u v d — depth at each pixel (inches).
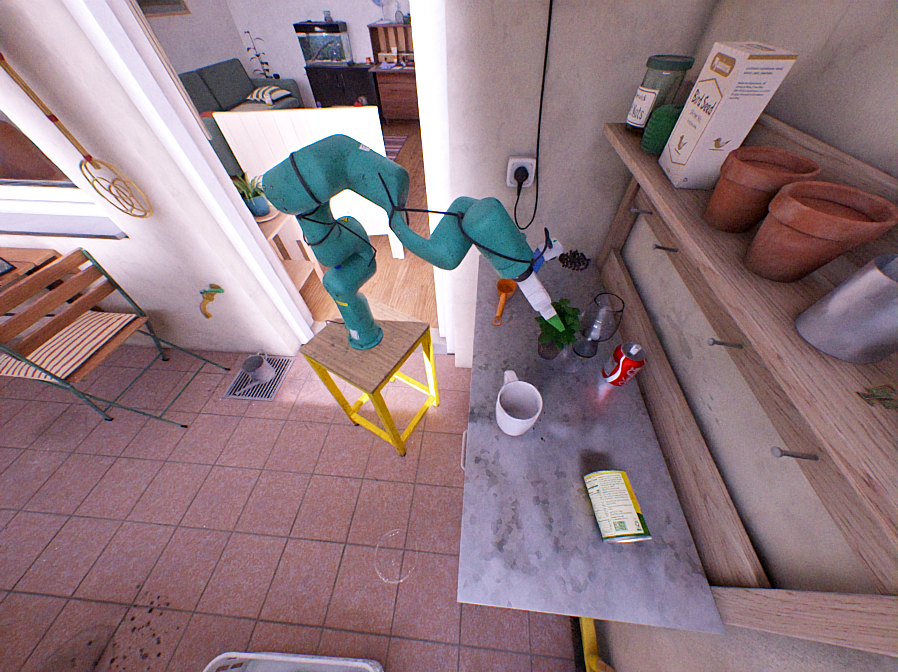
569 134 32.01
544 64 27.42
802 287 13.27
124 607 43.82
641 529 18.62
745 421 19.25
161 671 39.73
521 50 27.30
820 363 10.68
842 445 8.99
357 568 46.27
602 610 18.37
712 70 17.35
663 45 26.30
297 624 42.44
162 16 130.19
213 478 54.94
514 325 33.52
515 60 27.85
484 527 21.19
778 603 14.95
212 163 47.85
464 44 27.32
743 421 19.39
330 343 41.42
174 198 42.32
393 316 44.63
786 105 17.89
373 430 55.01
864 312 9.74
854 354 10.43
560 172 35.02
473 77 29.05
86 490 53.97
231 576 45.87
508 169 34.49
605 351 31.04
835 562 14.28
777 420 15.91
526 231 41.29
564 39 26.52
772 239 12.70
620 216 34.25
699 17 24.89
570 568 19.67
